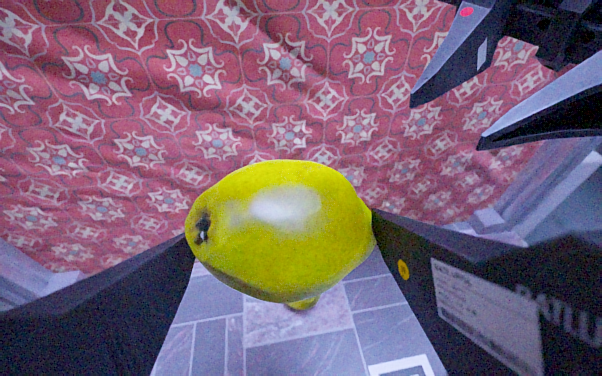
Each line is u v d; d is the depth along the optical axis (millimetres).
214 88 264
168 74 247
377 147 356
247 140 314
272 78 267
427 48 272
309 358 376
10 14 199
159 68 243
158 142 296
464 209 506
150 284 81
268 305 427
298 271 83
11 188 305
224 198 84
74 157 291
